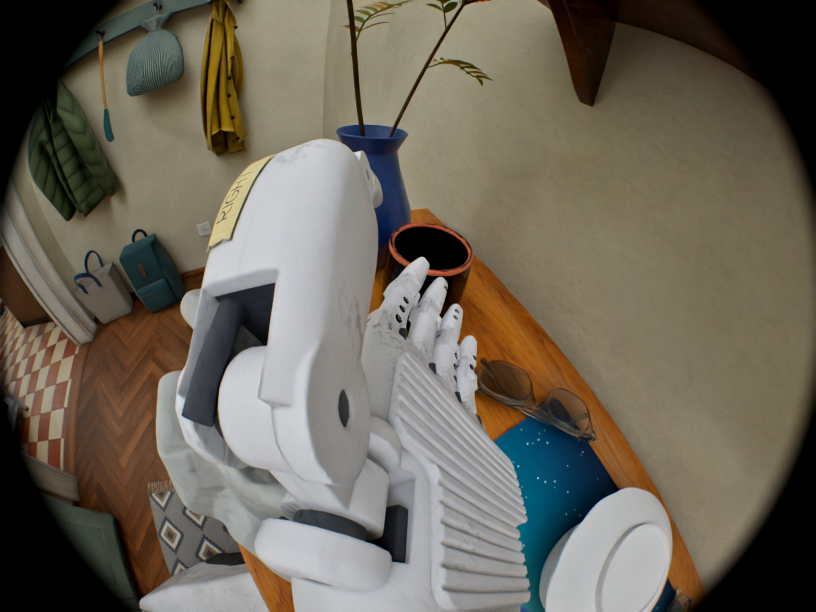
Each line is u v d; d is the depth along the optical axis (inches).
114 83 12.63
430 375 2.65
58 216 17.10
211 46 18.19
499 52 8.63
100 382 26.41
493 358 9.91
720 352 4.31
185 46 17.74
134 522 13.75
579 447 7.35
